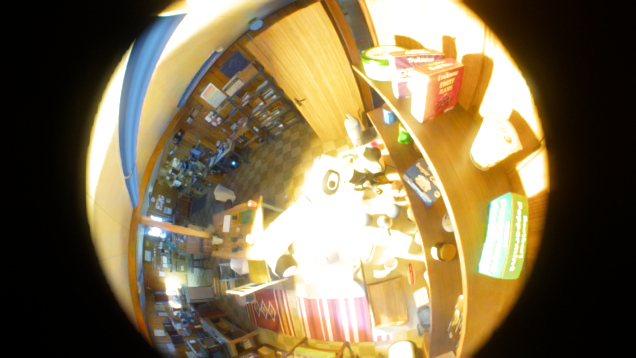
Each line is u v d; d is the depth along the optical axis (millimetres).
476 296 87
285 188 2568
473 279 109
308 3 773
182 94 1163
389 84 348
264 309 1835
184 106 1906
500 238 79
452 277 294
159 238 3230
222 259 2791
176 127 2383
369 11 278
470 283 110
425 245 404
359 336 1112
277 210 2030
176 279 3167
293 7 1018
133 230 720
